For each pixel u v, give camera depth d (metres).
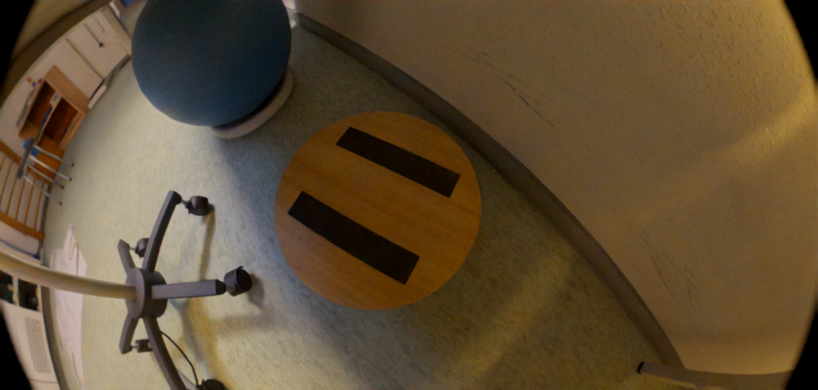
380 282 0.326
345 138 0.420
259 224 0.438
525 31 0.234
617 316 0.352
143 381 0.244
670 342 0.256
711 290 0.149
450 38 0.341
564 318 0.364
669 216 0.198
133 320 0.222
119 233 0.407
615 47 0.156
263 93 0.458
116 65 1.013
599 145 0.255
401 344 0.358
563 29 0.192
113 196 0.461
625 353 0.315
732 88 0.062
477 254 0.419
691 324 0.195
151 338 0.215
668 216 0.200
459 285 0.398
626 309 0.349
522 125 0.358
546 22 0.202
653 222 0.228
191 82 0.283
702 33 0.064
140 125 0.597
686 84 0.109
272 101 0.528
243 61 0.336
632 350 0.315
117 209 0.441
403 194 0.379
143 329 0.309
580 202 0.349
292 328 0.361
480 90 0.381
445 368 0.339
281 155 0.503
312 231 0.354
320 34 0.691
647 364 0.274
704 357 0.159
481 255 0.418
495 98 0.366
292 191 0.380
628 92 0.176
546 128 0.320
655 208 0.216
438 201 0.374
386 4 0.379
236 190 0.468
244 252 0.413
